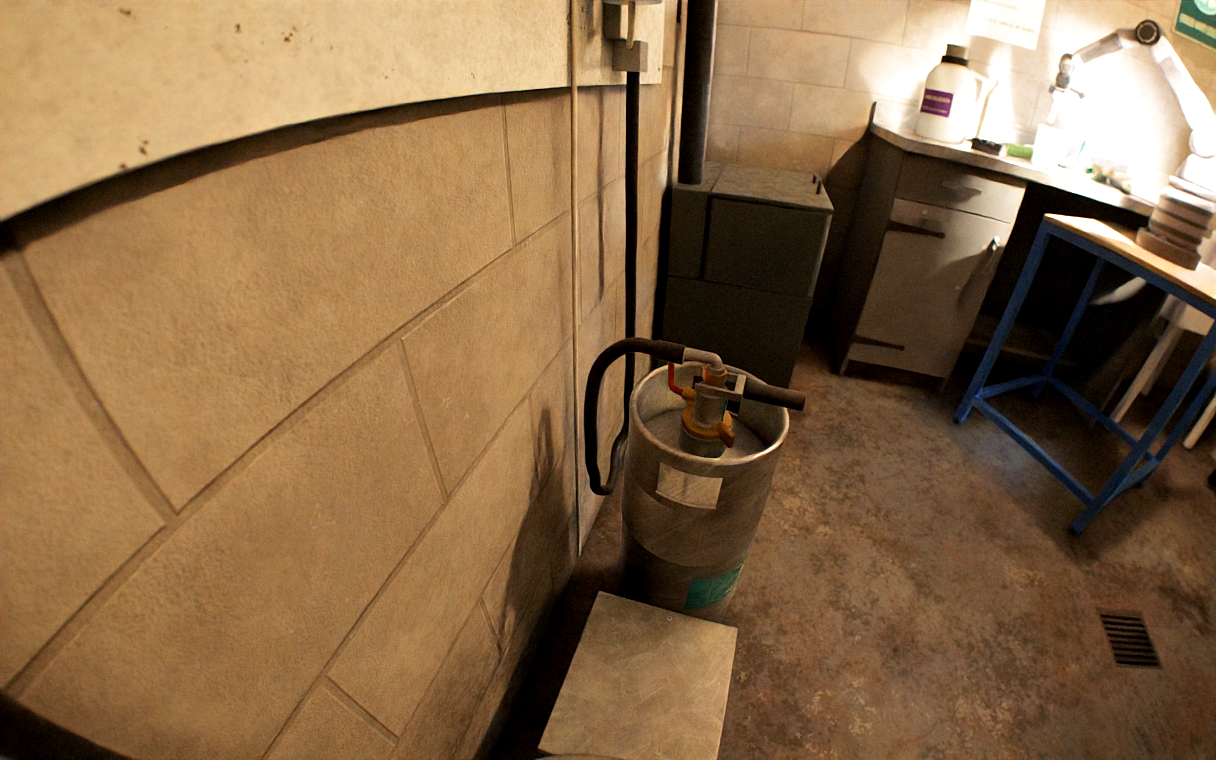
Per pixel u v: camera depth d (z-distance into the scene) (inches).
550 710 31.62
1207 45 37.27
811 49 63.08
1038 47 50.42
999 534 43.74
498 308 19.94
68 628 5.41
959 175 48.14
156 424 7.20
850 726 29.85
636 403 25.81
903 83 61.19
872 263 59.32
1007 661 32.21
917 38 56.83
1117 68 46.50
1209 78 39.59
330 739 12.81
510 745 29.32
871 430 58.55
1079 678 29.41
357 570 13.74
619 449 39.93
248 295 8.83
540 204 21.77
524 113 18.42
